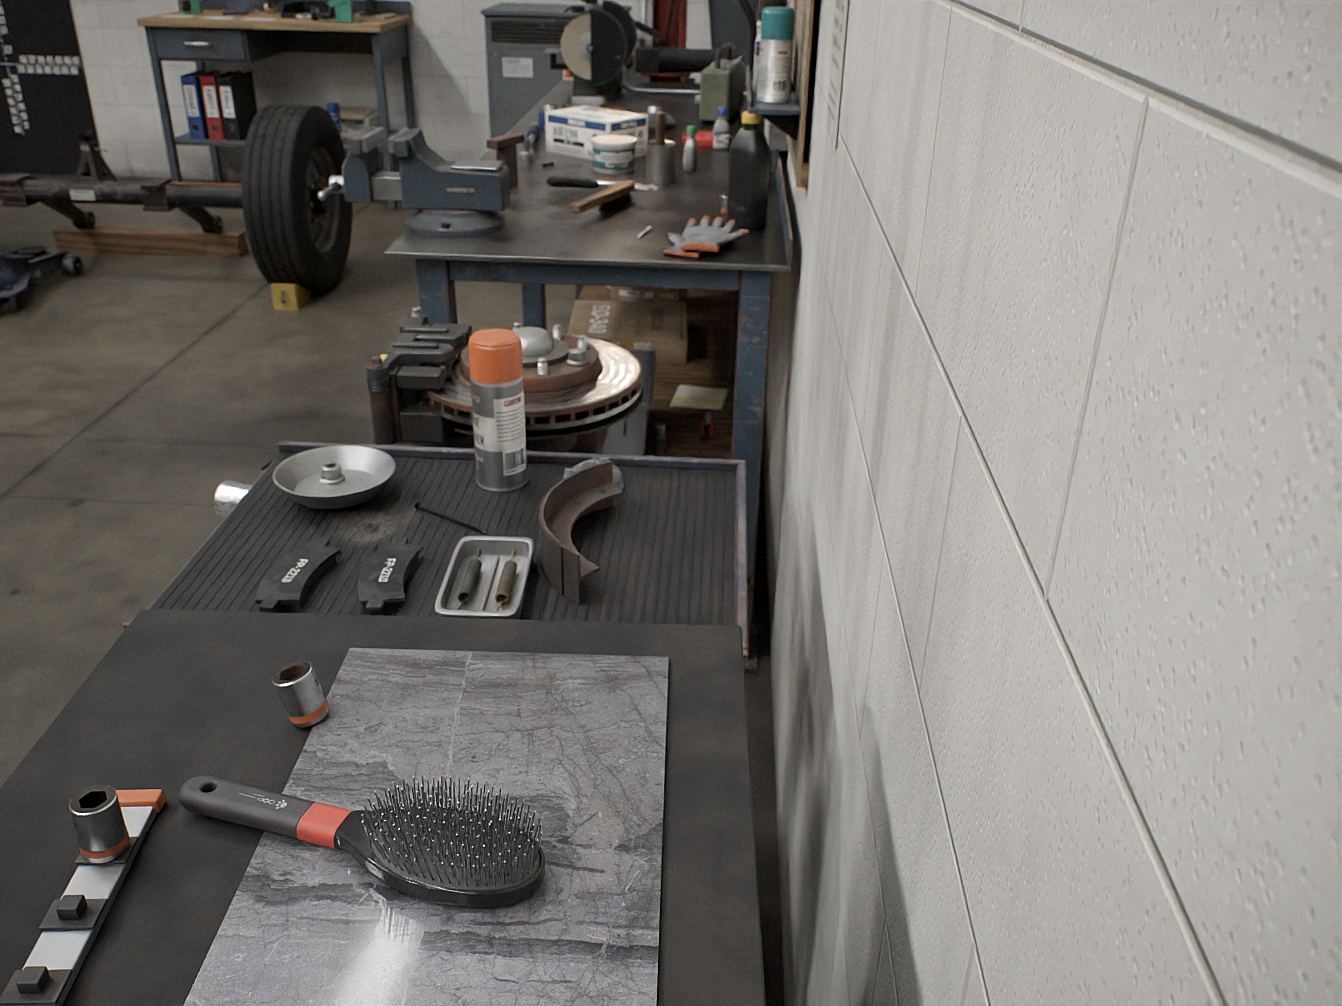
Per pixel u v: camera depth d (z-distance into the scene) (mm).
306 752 728
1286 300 287
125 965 585
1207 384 331
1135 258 393
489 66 5773
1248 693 298
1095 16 449
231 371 4026
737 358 2205
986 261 617
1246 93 314
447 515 1423
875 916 901
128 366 4048
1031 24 545
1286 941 273
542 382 1658
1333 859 255
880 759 911
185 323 4467
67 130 6635
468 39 6297
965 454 649
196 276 5020
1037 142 525
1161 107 376
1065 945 436
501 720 761
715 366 3529
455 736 745
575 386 1690
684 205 2489
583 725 758
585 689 793
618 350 1833
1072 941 428
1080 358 449
